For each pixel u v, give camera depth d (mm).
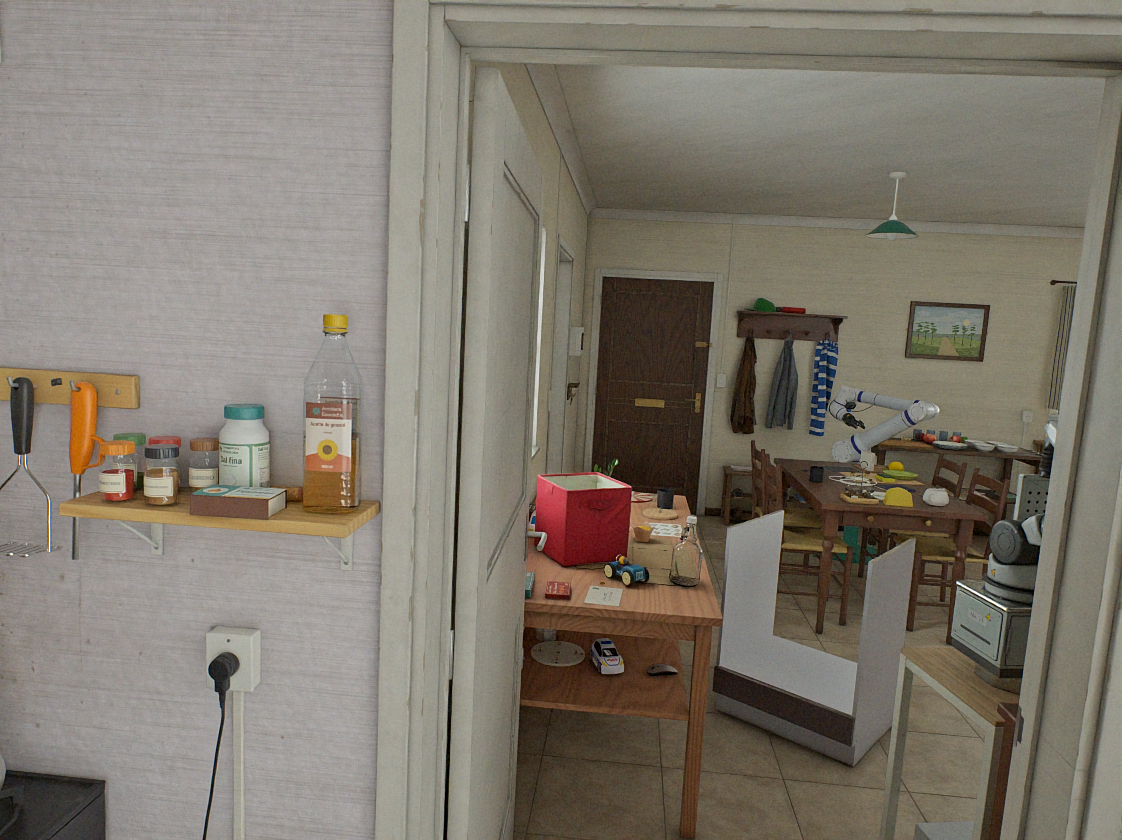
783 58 1099
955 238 6283
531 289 2069
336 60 1062
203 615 1185
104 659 1210
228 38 1072
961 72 1134
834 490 4417
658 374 6636
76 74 1097
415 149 1055
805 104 3235
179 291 1125
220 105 1085
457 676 1346
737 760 2938
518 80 2579
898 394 6479
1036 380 6366
